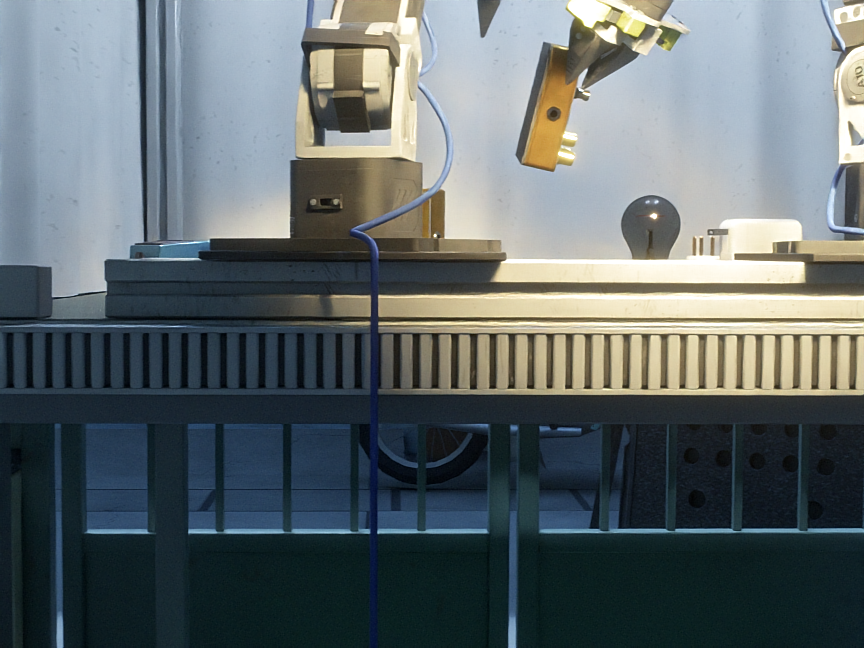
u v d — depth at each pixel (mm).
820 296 920
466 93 1768
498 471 1903
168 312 901
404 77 959
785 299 912
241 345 865
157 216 1715
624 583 1930
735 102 1782
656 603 1933
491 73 1773
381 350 865
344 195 944
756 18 1769
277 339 863
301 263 902
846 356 873
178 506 1728
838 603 1941
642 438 3027
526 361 868
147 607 1912
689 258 1283
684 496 2962
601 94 1773
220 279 901
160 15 1709
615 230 1777
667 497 1923
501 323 896
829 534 1923
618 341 868
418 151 1773
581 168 1784
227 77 1754
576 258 1792
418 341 868
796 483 2847
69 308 1055
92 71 1479
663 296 911
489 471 1905
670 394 870
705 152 1791
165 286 907
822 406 915
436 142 1766
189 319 894
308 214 960
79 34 1390
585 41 1238
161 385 863
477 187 1783
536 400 909
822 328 875
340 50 955
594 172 1781
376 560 858
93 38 1484
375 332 850
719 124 1789
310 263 902
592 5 1169
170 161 1711
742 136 1780
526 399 909
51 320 889
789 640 1942
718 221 1796
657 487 2995
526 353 868
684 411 913
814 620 1941
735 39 1778
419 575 1921
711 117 1788
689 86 1785
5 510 925
